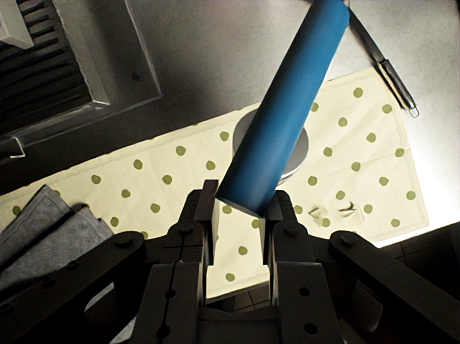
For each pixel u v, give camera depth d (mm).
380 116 317
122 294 83
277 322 60
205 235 94
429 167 326
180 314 54
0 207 326
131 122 315
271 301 86
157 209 328
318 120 317
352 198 329
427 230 337
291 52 120
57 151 319
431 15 303
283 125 107
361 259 78
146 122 315
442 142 322
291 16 302
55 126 303
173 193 325
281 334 51
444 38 306
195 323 54
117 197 326
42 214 323
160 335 52
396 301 67
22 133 293
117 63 295
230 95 312
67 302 61
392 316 69
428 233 1283
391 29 305
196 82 310
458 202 333
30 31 258
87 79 270
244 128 175
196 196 119
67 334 63
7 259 327
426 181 329
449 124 320
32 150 318
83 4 286
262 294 1315
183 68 308
